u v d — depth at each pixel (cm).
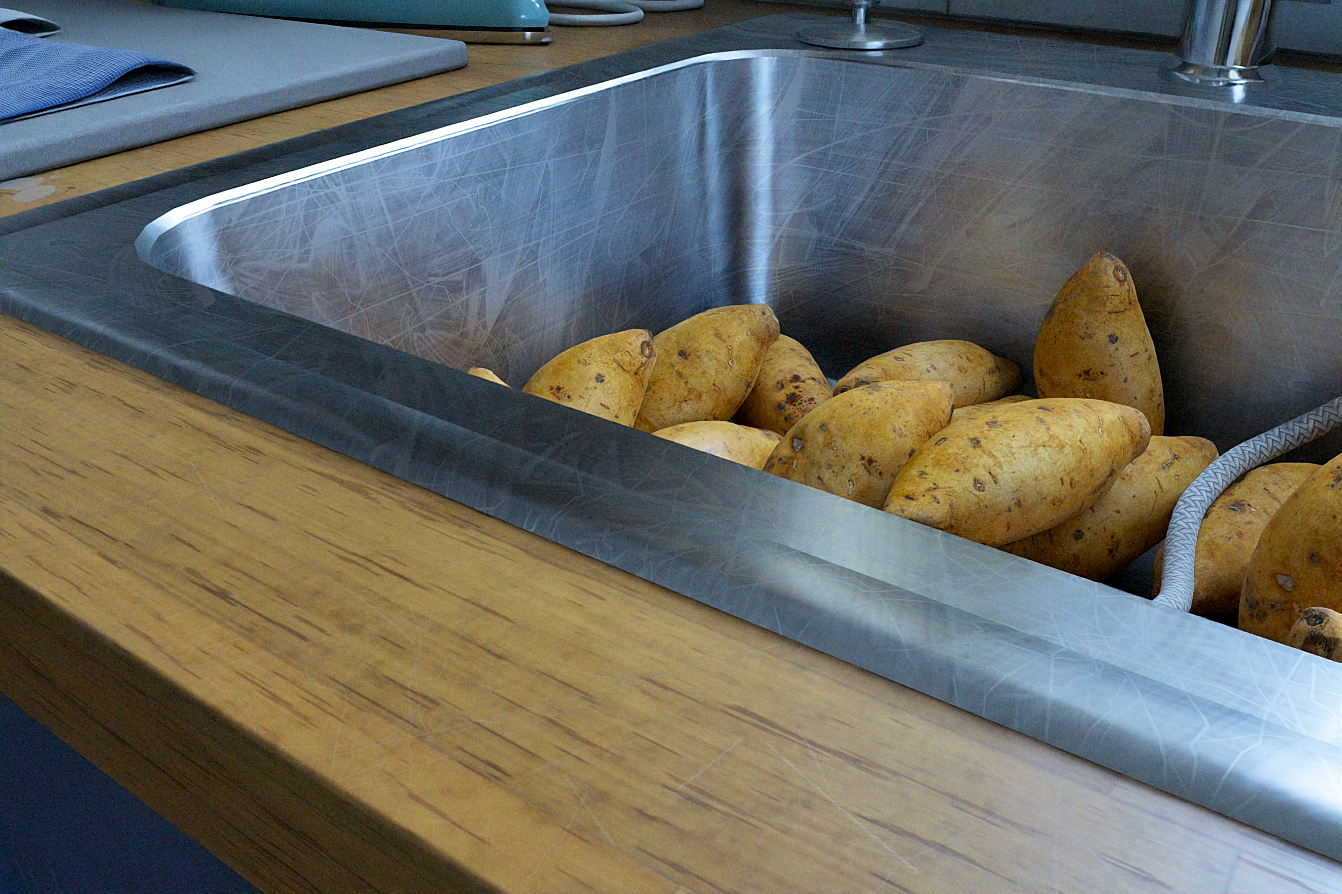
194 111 44.3
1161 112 49.3
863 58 56.5
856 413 43.5
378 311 43.2
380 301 43.2
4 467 22.0
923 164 56.4
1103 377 48.2
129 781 19.4
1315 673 16.1
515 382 50.4
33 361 26.2
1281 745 14.6
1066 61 55.4
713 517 19.8
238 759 16.1
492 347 48.7
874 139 57.4
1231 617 45.2
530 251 49.4
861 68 56.6
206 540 19.7
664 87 54.5
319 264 40.5
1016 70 53.4
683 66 55.5
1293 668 16.2
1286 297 48.9
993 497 40.0
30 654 19.8
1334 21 56.2
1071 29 64.2
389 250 43.0
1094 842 13.8
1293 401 50.1
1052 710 15.4
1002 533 40.6
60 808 32.7
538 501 20.1
